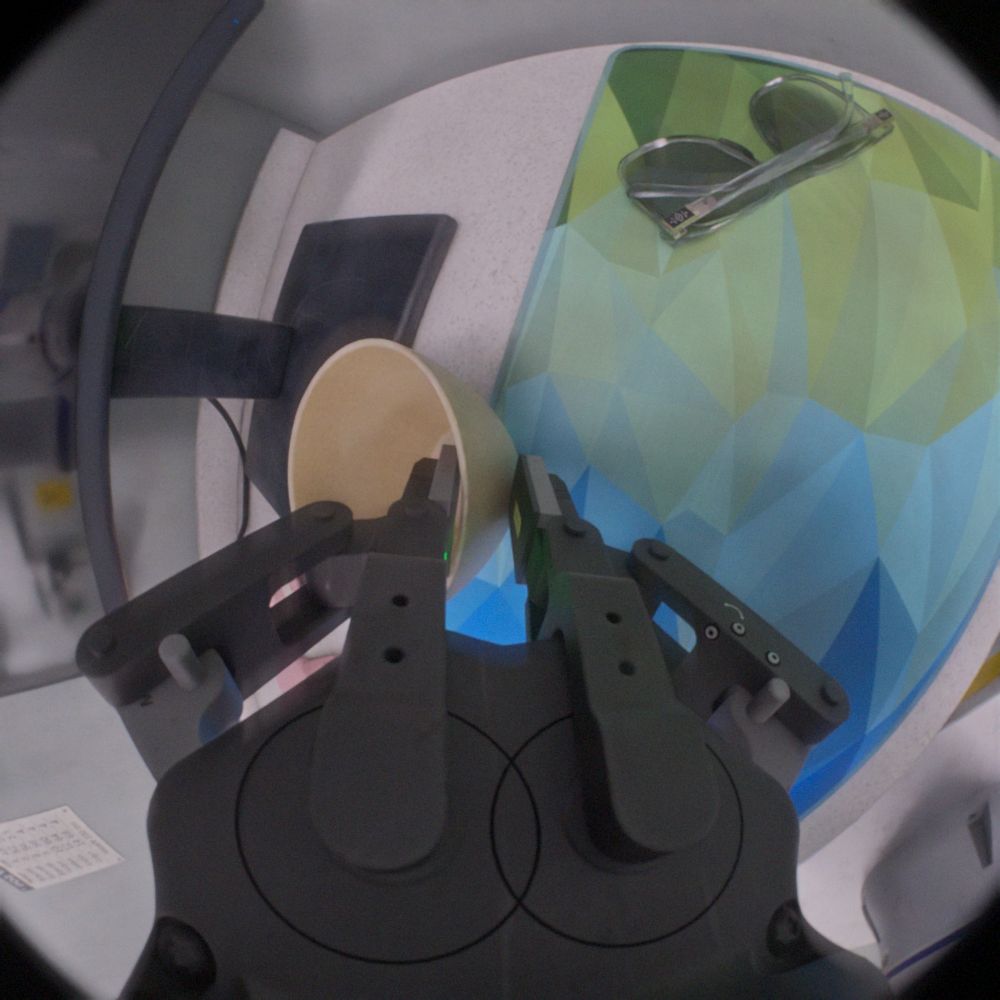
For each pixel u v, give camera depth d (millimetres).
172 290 236
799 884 126
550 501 91
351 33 112
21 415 81
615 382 140
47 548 114
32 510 101
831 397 95
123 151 61
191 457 321
